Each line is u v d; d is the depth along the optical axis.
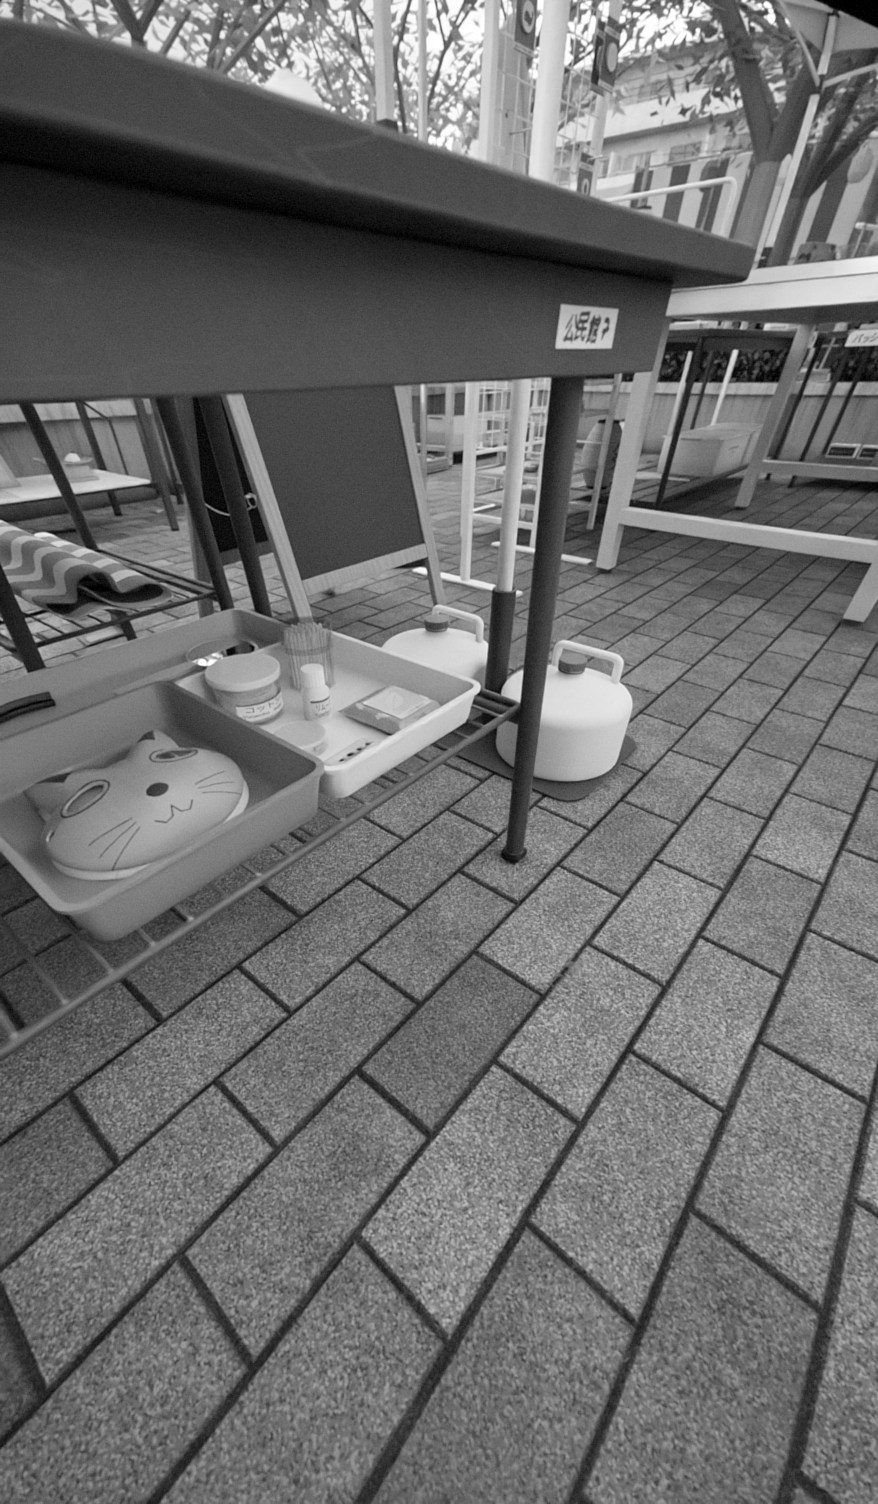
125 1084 0.581
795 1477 0.386
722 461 2.742
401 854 0.844
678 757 1.038
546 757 0.941
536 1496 0.378
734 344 2.128
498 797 0.949
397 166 0.204
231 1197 0.505
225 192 0.187
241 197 0.193
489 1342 0.431
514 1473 0.385
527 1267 0.464
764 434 2.458
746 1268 0.464
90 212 0.173
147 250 0.186
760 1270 0.464
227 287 0.207
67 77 0.138
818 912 0.750
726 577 1.869
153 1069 0.593
